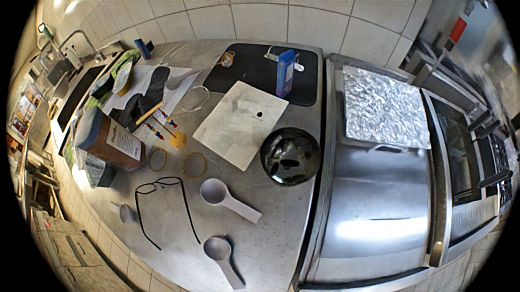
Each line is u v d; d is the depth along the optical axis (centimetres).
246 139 30.6
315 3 36.6
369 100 34.0
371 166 30.3
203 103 37.0
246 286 16.9
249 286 16.9
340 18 38.2
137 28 53.2
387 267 17.3
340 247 22.1
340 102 39.8
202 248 18.7
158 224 22.3
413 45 33.2
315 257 22.1
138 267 63.3
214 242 20.9
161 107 37.3
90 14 37.9
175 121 34.7
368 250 20.6
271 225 23.1
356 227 23.9
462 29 8.9
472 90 26.8
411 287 38.6
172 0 41.1
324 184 29.9
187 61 47.3
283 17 43.7
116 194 24.4
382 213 24.4
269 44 49.2
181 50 52.1
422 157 29.4
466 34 15.0
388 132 30.7
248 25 49.1
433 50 29.6
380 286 13.5
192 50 50.9
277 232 22.4
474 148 22.2
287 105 35.6
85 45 63.3
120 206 21.3
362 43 42.7
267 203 25.2
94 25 46.6
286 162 21.3
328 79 45.2
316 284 19.4
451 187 19.7
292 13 41.7
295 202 25.0
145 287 53.0
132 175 27.4
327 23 41.3
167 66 47.3
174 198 25.4
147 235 20.6
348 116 33.2
